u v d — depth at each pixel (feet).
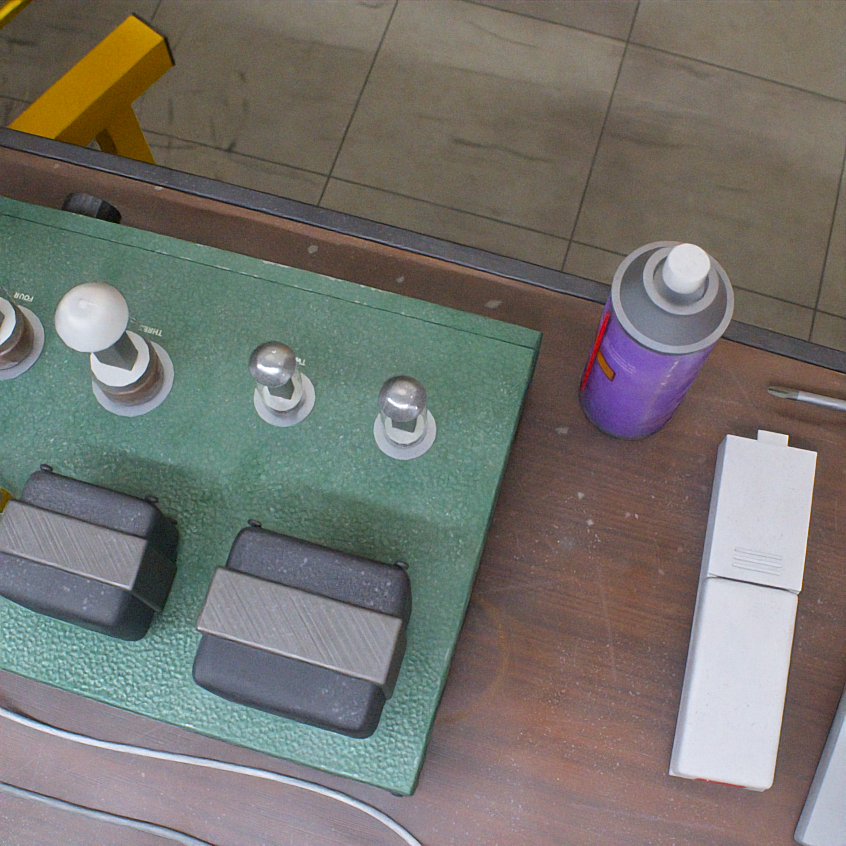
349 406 1.881
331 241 2.193
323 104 5.300
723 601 1.910
